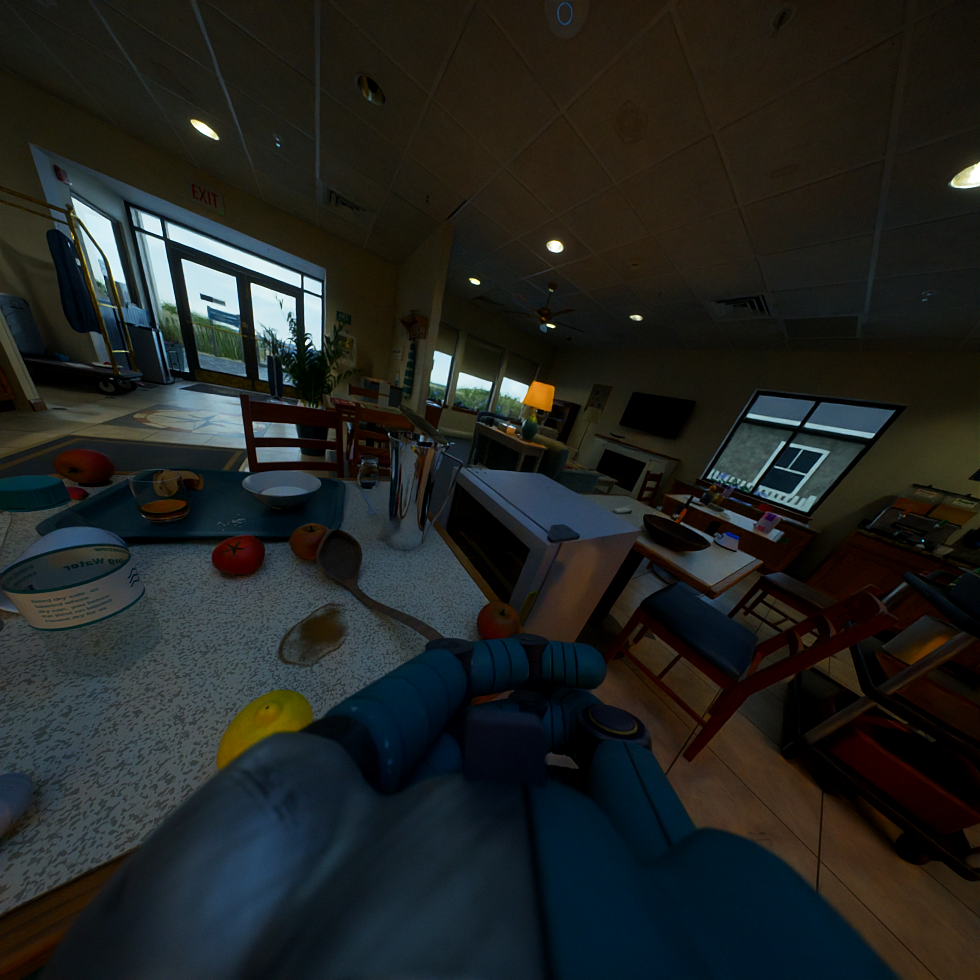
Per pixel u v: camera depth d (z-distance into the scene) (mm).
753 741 1118
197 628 305
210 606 334
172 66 1699
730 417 3708
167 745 215
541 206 2099
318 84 1589
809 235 1670
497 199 2155
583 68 1189
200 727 230
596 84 1234
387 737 72
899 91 982
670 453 4383
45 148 2343
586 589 774
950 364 2342
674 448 4330
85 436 1979
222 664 279
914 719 796
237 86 1730
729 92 1127
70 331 2892
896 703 822
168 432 2441
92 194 2979
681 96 1189
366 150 2001
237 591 364
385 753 70
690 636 957
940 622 1052
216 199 2945
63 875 153
